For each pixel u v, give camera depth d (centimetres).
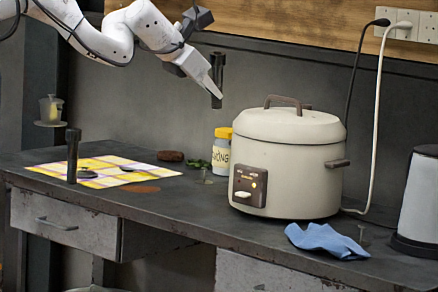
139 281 363.7
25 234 375.4
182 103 344.9
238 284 269.3
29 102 371.3
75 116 375.2
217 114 336.6
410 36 289.2
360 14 302.1
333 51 308.6
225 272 271.5
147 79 353.1
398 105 297.4
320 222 281.5
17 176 316.3
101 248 297.7
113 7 359.5
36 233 313.5
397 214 294.1
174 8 343.3
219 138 337.0
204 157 341.4
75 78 373.5
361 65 302.9
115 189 301.1
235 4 328.4
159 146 352.6
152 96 352.5
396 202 300.6
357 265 248.2
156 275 358.7
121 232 296.7
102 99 366.5
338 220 284.5
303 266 256.6
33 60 368.1
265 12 321.9
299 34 315.2
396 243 261.0
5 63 395.0
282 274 260.6
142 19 271.3
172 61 280.1
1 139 400.2
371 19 300.1
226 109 334.2
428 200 256.2
